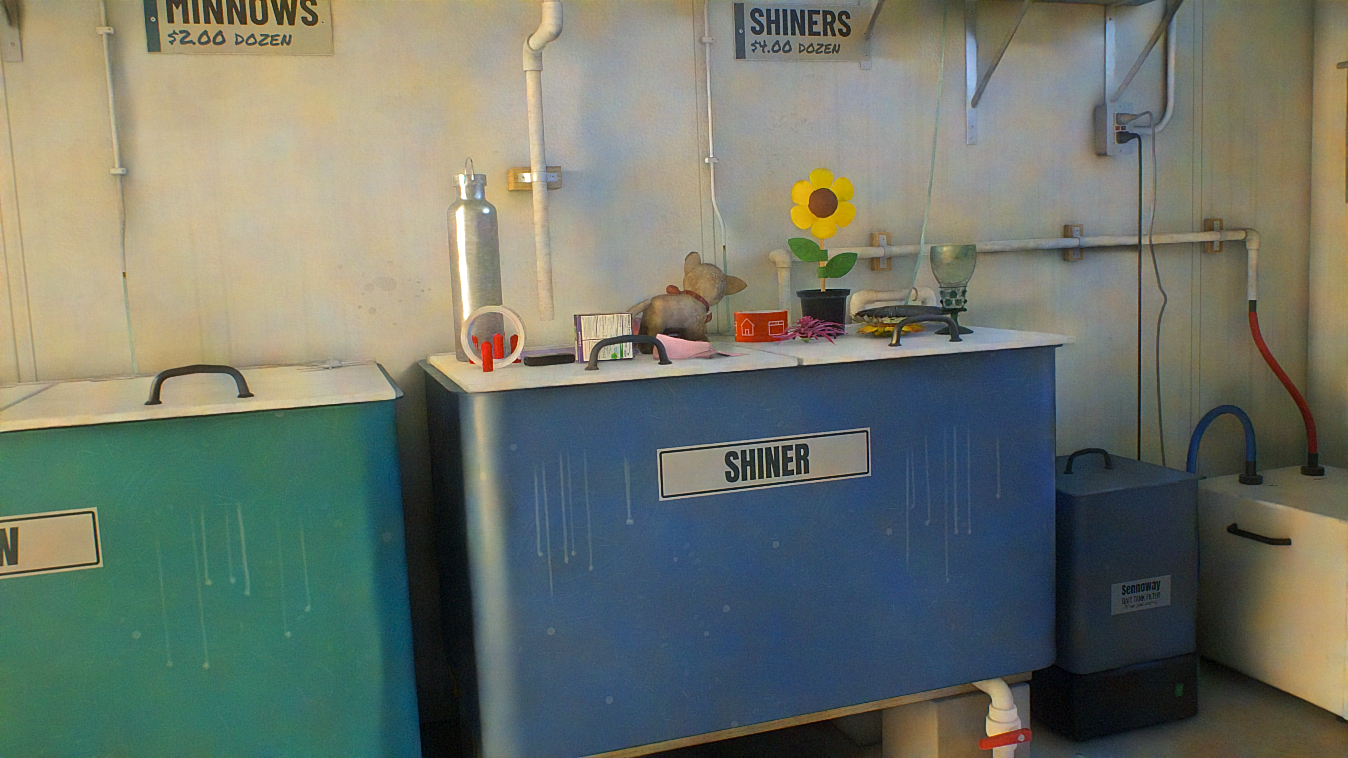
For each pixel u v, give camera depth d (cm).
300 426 140.6
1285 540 219.8
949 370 170.3
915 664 173.4
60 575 133.3
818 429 164.1
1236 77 256.0
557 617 153.9
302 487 141.4
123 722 137.2
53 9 178.7
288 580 141.9
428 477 205.2
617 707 158.0
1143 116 248.7
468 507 152.7
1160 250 253.7
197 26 185.3
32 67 178.6
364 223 197.3
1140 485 207.9
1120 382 253.6
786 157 222.0
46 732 134.5
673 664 160.2
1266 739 208.8
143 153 184.9
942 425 170.8
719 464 159.5
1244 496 230.8
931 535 172.1
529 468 150.6
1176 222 254.4
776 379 161.1
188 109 186.5
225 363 192.1
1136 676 212.3
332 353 197.7
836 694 169.3
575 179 208.8
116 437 133.9
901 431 168.6
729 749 215.0
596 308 212.4
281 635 142.3
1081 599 206.7
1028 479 176.9
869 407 166.5
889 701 183.6
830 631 168.0
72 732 135.4
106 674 136.0
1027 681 222.5
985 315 240.4
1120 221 249.4
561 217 208.6
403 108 197.6
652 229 214.5
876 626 170.5
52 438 131.7
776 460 162.3
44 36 178.7
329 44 192.2
